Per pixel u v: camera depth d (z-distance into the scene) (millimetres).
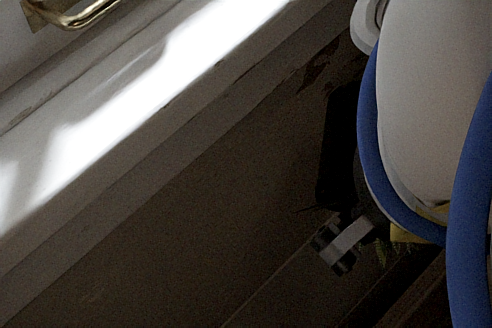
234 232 660
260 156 635
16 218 406
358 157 407
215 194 614
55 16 451
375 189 312
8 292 486
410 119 205
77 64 471
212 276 668
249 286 723
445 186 214
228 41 466
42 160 428
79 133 436
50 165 425
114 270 567
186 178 578
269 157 645
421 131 204
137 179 524
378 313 1004
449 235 160
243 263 695
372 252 895
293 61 590
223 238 652
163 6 493
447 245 161
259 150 630
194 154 556
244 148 613
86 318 570
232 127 589
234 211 645
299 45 586
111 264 561
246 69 479
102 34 484
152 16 489
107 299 577
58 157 427
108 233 528
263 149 633
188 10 488
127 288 589
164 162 536
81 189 424
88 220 508
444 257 756
